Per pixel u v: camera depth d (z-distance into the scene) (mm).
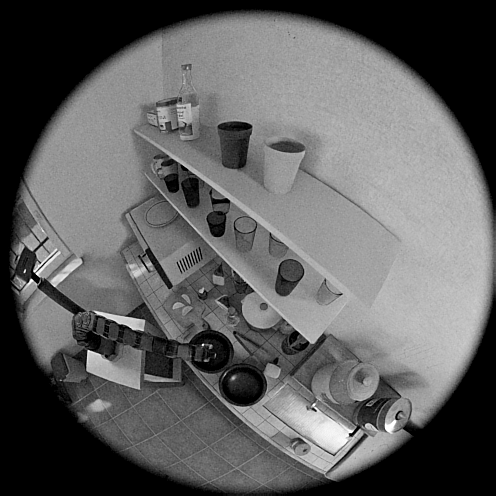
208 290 1070
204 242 1000
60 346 1062
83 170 686
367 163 345
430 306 364
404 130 234
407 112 204
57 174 559
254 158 505
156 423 1155
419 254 346
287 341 797
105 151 727
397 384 607
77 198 747
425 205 283
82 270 1022
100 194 864
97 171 762
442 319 336
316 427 658
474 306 231
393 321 503
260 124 493
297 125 414
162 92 718
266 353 867
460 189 195
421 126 199
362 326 641
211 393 1432
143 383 743
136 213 1007
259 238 706
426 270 343
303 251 335
